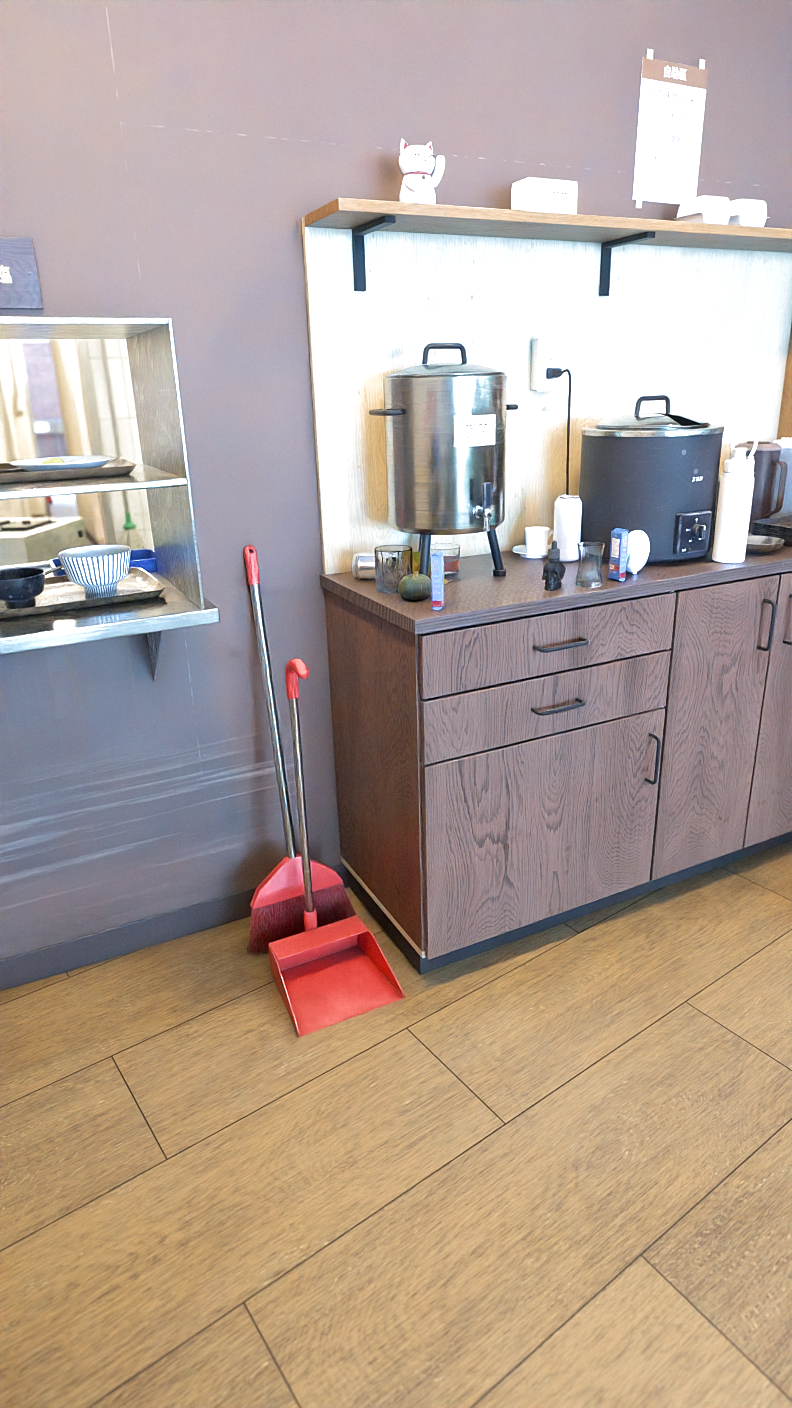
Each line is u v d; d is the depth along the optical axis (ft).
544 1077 5.538
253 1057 5.779
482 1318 4.124
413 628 5.291
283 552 6.443
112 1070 5.706
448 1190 4.783
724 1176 4.815
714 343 7.616
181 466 5.248
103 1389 3.879
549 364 6.784
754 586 6.554
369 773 6.537
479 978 6.477
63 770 6.197
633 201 6.865
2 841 6.156
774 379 8.077
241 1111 5.350
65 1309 4.224
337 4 5.452
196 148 5.345
